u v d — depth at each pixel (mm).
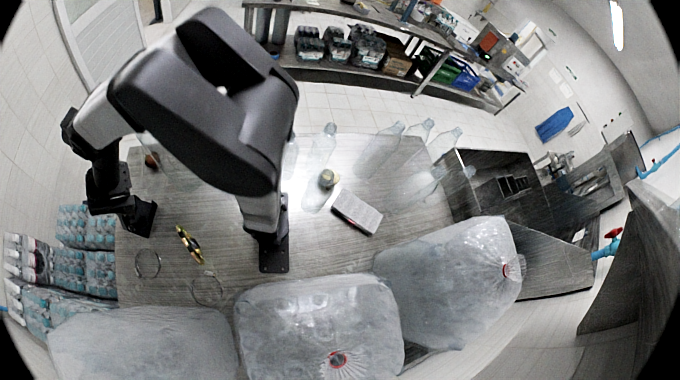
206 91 91
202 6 2191
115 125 112
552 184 896
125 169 269
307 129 1644
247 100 125
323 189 571
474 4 3044
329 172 547
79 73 532
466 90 2465
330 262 492
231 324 360
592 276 208
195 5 2177
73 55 398
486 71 4433
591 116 1688
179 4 1877
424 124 2142
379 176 644
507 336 298
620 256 92
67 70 406
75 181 661
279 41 1679
